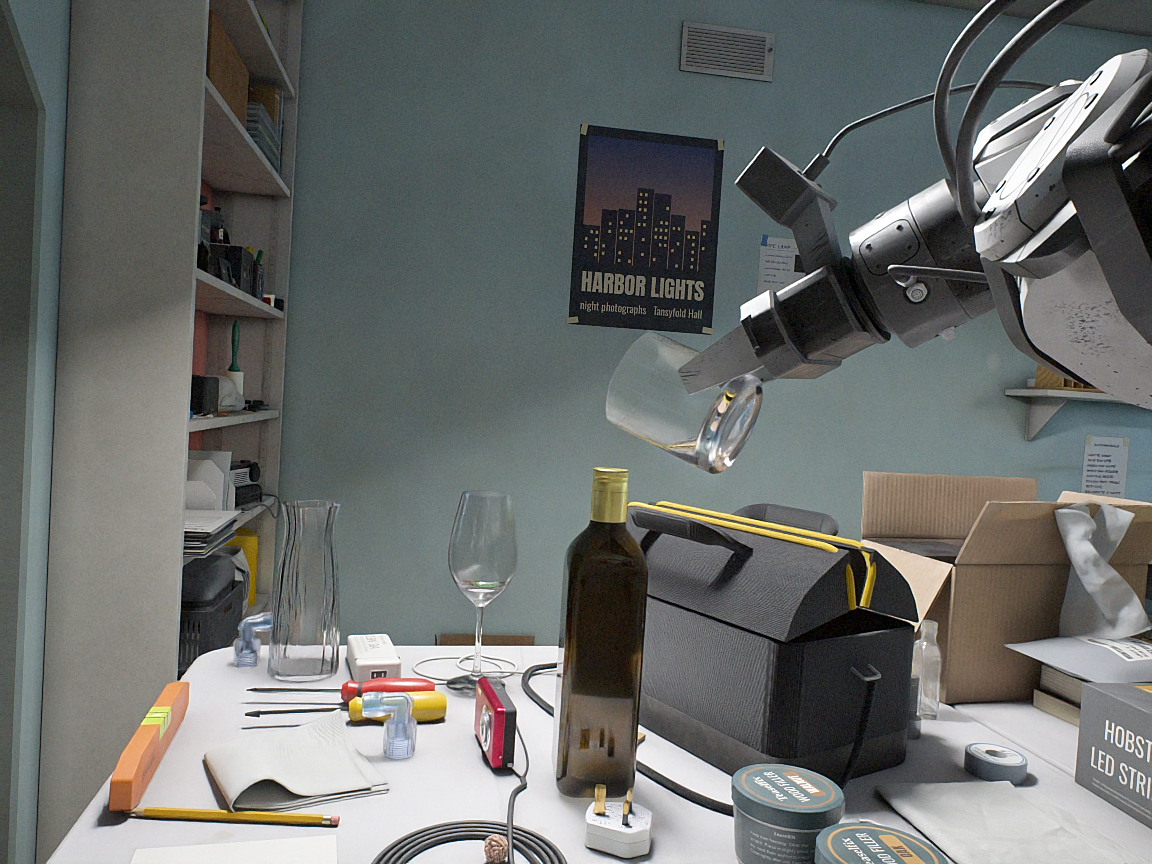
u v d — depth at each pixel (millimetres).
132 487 1551
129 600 1558
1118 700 811
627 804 671
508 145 2628
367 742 848
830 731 809
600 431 2714
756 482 2806
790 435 2817
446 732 885
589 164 2670
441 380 2627
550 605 2713
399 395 2608
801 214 598
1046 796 822
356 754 804
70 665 1547
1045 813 778
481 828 685
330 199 2551
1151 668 967
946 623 1073
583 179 2669
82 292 1523
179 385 1556
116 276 1531
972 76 2865
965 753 876
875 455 2869
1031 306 311
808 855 634
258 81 2369
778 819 632
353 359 2582
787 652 780
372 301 2583
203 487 1883
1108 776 817
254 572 2397
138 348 1542
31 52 1371
